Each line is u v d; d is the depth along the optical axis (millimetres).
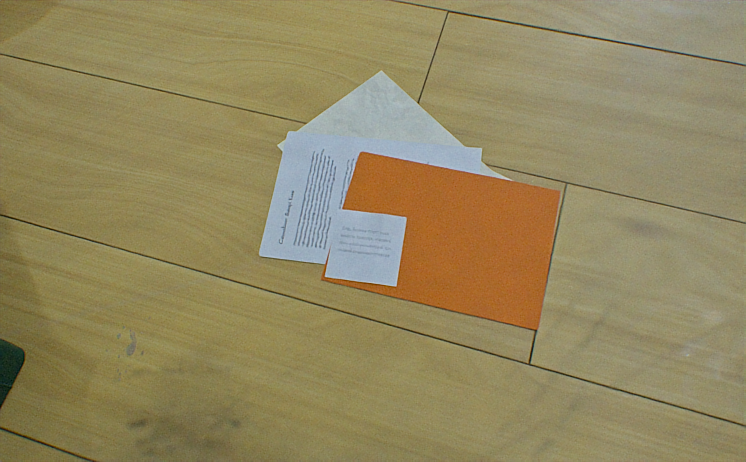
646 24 687
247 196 633
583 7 703
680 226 587
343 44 706
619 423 519
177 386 558
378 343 562
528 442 518
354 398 543
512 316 562
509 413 529
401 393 542
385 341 562
